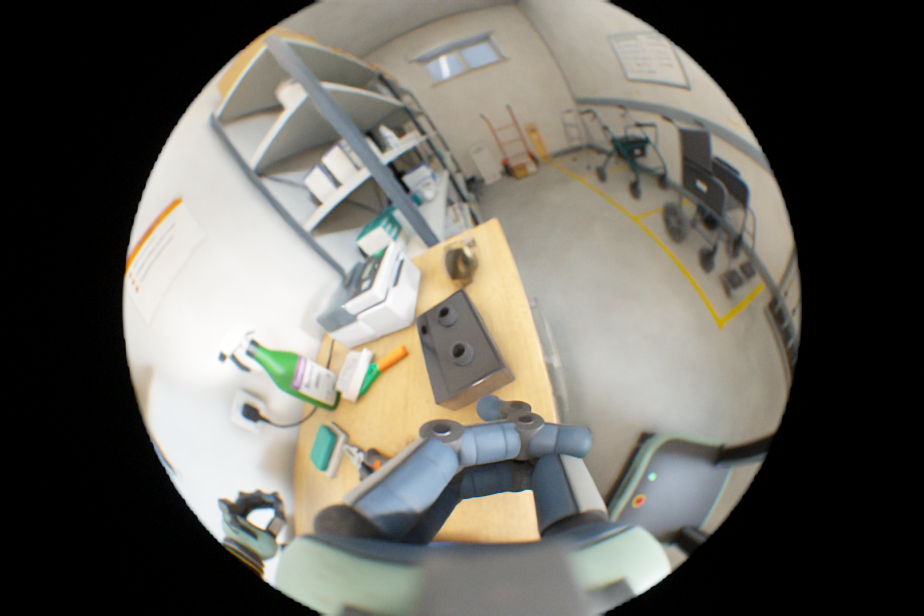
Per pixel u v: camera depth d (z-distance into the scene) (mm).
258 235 406
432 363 247
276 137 294
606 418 753
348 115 568
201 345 196
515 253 1741
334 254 714
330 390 342
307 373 310
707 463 190
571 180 2065
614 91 1008
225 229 288
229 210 294
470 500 164
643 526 209
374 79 787
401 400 290
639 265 1084
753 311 343
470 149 2690
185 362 138
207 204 209
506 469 71
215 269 261
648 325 871
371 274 344
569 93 1781
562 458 57
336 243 737
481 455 63
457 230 1266
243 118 223
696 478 190
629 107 1010
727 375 401
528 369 233
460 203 1703
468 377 215
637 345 857
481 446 64
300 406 413
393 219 720
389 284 354
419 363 318
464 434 67
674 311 802
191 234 171
